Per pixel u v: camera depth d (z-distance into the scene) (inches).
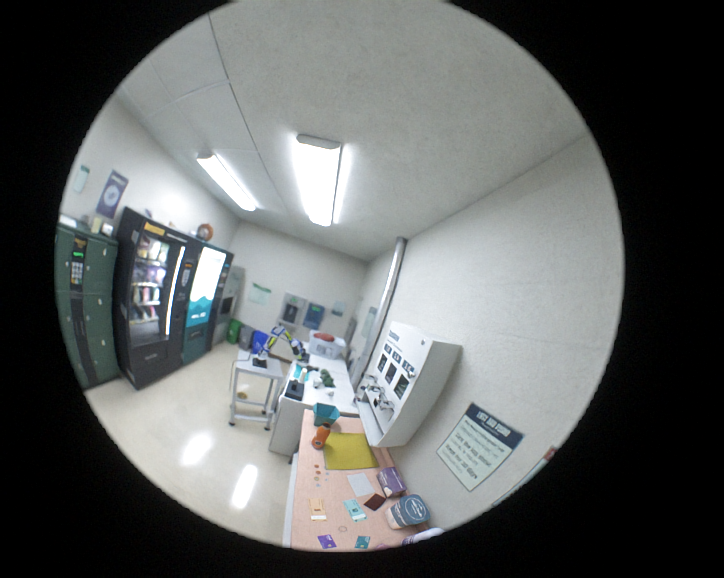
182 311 51.45
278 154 37.04
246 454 25.95
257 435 38.58
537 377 6.03
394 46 6.32
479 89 6.84
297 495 7.33
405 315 48.52
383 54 8.14
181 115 17.43
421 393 20.99
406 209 45.60
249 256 123.81
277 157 38.46
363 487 10.99
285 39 6.09
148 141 20.04
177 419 21.46
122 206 21.22
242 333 107.49
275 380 87.49
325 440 22.70
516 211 16.52
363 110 19.48
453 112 13.08
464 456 7.40
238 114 22.35
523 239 14.90
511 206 17.75
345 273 129.58
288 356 117.73
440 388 21.35
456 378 20.01
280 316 118.29
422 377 21.36
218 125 25.17
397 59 8.36
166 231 35.25
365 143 27.24
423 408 20.63
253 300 120.18
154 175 32.96
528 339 10.20
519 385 8.12
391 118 19.42
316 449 21.39
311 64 11.46
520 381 8.32
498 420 7.60
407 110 16.68
